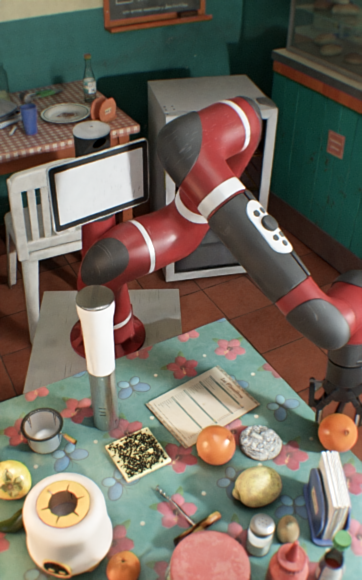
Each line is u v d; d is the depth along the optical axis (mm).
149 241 1357
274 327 2646
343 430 1173
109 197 1357
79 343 1596
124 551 1016
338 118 2629
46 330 1664
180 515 1114
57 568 990
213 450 1159
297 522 1096
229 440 1166
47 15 2816
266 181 2642
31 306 2489
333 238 2916
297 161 3001
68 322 1690
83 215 1340
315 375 2412
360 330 1069
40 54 2912
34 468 1201
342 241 2863
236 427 1278
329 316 967
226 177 1003
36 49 2888
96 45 3018
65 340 1631
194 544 853
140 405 1331
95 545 982
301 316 978
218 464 1204
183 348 1473
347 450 1223
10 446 1245
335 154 2721
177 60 3279
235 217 987
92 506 980
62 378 1519
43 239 2341
